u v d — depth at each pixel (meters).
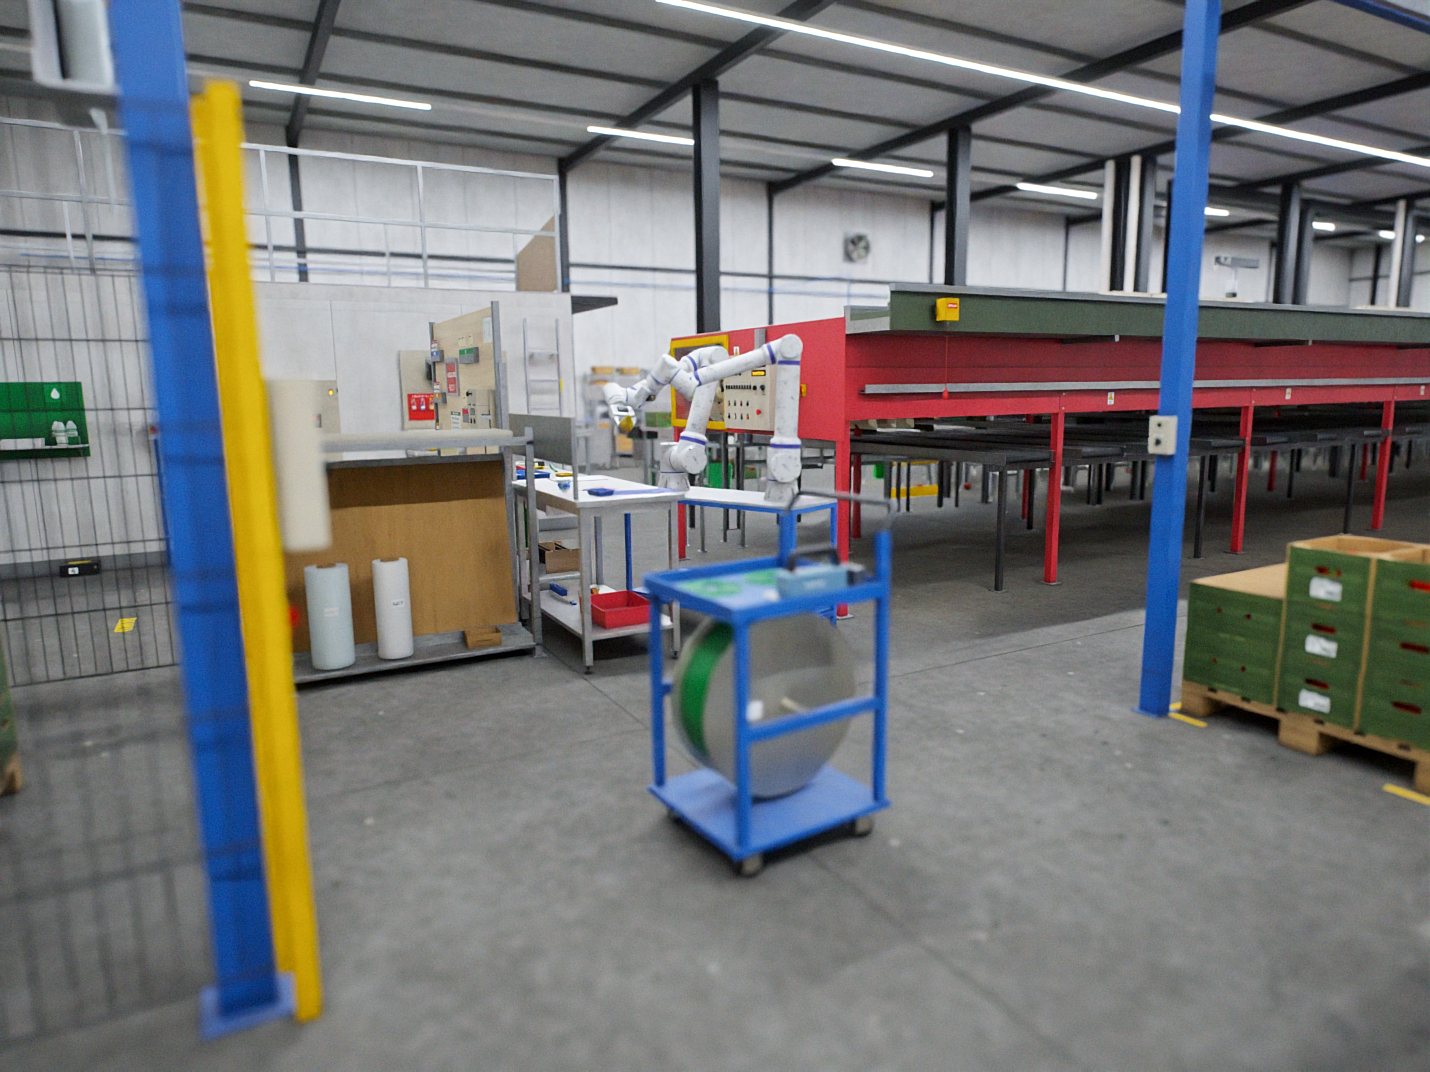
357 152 16.077
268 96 13.972
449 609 4.963
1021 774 3.356
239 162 1.800
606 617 4.677
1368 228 26.875
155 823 3.059
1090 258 25.434
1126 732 3.745
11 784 3.288
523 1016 2.095
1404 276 22.123
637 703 4.160
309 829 3.003
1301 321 6.838
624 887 2.630
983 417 9.601
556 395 9.108
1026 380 6.087
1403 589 3.169
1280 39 12.157
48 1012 2.131
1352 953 2.289
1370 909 2.478
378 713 4.073
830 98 14.395
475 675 4.597
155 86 1.787
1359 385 8.107
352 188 16.116
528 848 2.860
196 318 1.873
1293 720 3.543
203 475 1.917
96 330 7.204
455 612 4.978
